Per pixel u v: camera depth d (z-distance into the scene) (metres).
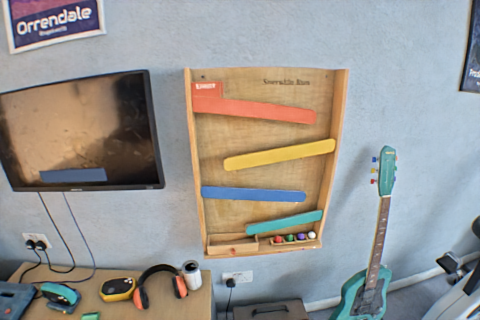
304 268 0.917
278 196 0.661
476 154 0.753
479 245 1.104
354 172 0.726
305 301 1.045
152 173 0.581
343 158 0.700
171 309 0.649
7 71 0.498
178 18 0.503
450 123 0.677
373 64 0.578
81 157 0.546
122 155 0.554
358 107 0.631
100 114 0.505
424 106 0.642
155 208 0.726
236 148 0.642
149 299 0.682
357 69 0.583
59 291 0.570
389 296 1.070
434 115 0.658
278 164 0.673
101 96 0.488
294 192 0.660
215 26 0.518
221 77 0.559
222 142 0.631
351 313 0.745
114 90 0.486
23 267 0.744
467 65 0.567
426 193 0.809
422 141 0.699
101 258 0.816
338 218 0.808
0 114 0.472
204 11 0.501
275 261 0.877
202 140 0.625
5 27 0.446
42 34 0.468
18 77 0.511
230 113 0.550
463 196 0.855
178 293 0.659
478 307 0.588
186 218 0.751
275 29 0.530
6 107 0.467
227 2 0.495
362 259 0.940
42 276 0.718
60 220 0.727
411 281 1.095
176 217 0.747
